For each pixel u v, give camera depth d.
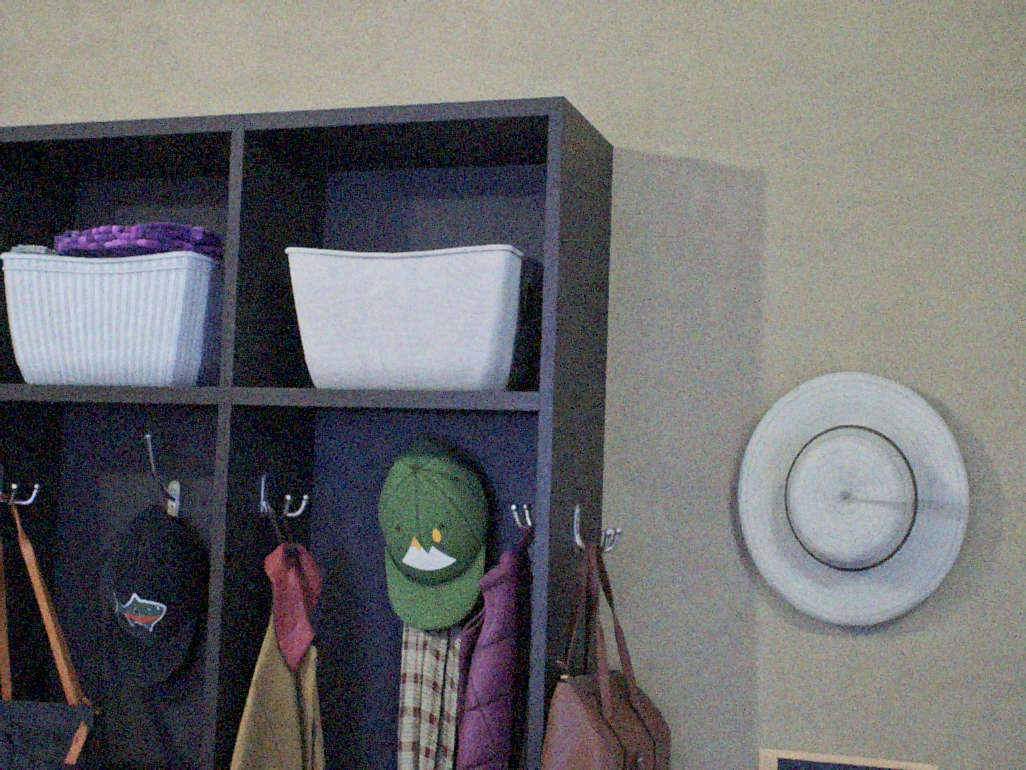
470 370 1.826
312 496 2.137
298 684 1.924
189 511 2.202
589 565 1.813
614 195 2.031
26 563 2.090
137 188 2.275
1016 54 1.870
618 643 1.838
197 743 2.168
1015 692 1.813
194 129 1.942
